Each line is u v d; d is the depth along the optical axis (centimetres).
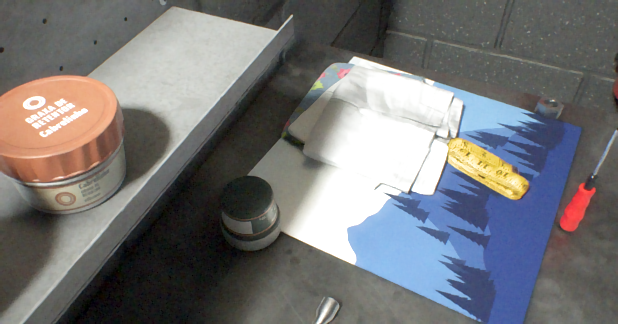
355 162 64.7
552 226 61.4
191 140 35.4
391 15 147.9
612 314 54.0
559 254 59.1
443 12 141.5
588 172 68.1
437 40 147.7
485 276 56.5
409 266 57.3
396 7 145.8
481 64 146.9
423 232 60.6
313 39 96.2
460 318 53.4
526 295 55.0
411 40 150.4
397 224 61.3
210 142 70.2
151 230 60.7
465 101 77.6
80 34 40.5
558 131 73.2
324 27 100.0
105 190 32.5
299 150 69.8
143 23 47.1
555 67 139.6
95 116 30.7
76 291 28.5
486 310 53.7
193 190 65.1
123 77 42.2
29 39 36.3
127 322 52.6
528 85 145.5
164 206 63.8
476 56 146.0
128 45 45.5
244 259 58.1
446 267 57.3
